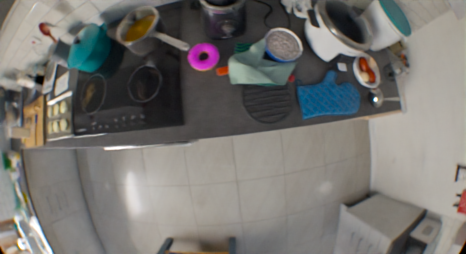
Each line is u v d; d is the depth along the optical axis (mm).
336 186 1373
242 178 1387
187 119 523
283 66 506
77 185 1271
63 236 701
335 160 1400
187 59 543
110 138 516
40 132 495
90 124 514
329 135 1424
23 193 424
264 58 544
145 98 524
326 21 383
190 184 1381
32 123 500
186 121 523
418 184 660
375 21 416
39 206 550
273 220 1346
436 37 352
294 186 1379
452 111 333
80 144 512
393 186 996
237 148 1412
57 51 409
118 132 513
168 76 531
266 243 1319
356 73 523
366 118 867
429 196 482
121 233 1307
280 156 1406
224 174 1391
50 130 487
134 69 534
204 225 1342
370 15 430
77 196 1173
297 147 1414
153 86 528
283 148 1413
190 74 538
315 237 1316
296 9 535
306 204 1359
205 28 494
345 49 406
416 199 637
